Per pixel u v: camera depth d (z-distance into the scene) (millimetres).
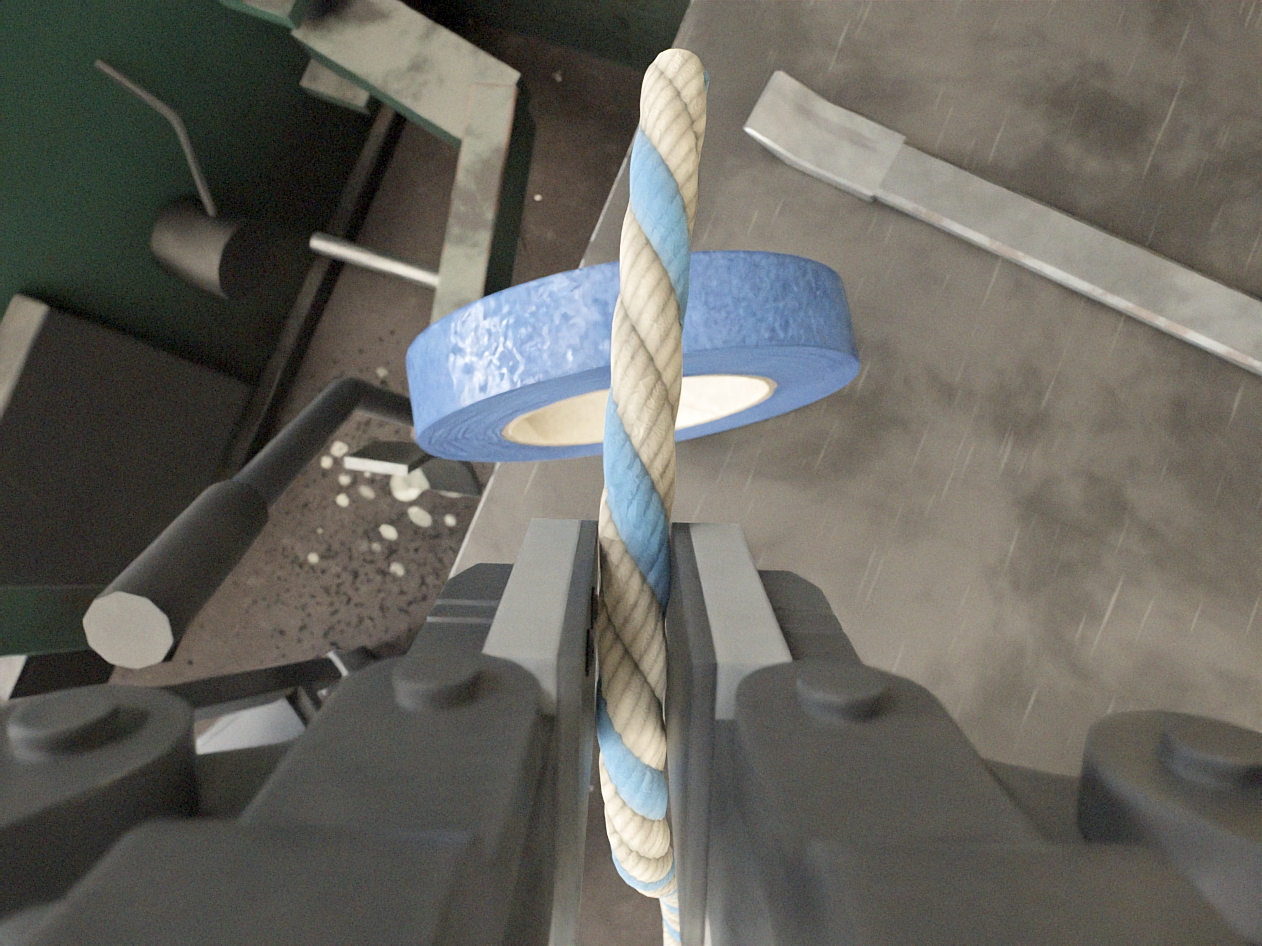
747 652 65
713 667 63
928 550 329
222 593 1327
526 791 50
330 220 1323
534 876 56
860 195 345
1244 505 316
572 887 67
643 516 88
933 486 331
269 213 1190
